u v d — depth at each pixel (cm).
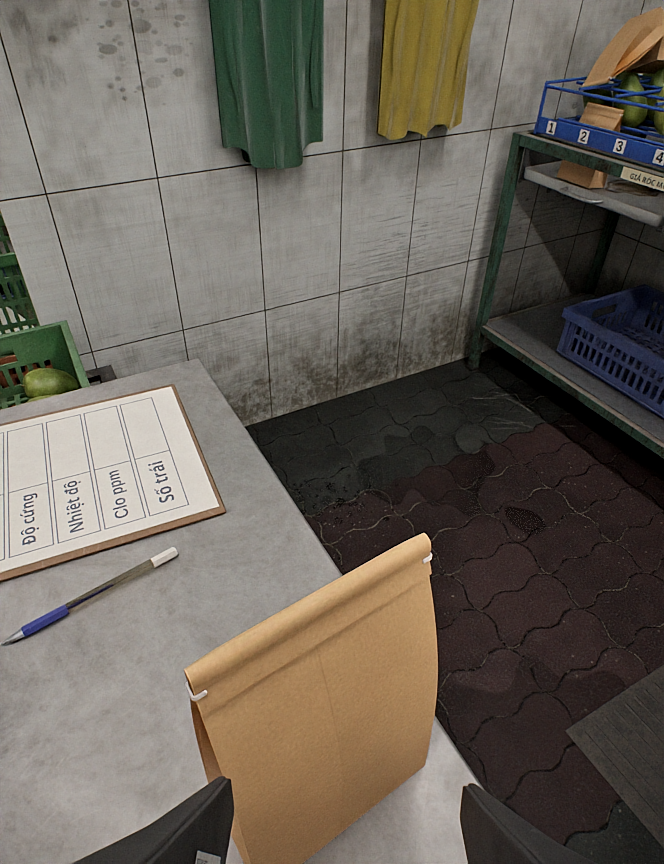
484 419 193.0
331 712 26.1
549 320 204.5
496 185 181.6
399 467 175.2
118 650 42.8
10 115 115.2
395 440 185.0
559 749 112.9
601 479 170.6
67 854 33.0
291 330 177.3
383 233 172.4
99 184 129.7
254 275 160.7
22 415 64.9
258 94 127.5
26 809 34.8
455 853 33.0
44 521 52.0
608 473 172.5
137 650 42.8
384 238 173.6
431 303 197.9
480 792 11.8
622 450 180.4
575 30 163.0
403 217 172.4
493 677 124.2
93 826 34.1
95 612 45.3
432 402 200.5
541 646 129.6
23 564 48.3
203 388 68.7
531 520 158.5
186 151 134.2
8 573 47.8
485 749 112.9
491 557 148.8
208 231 147.5
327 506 163.0
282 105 131.3
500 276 205.8
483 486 168.7
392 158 159.6
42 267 134.1
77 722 38.7
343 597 24.1
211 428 62.8
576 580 143.2
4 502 53.9
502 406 198.4
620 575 144.3
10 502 53.9
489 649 129.2
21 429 62.2
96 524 51.7
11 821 34.3
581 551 150.1
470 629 133.0
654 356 156.0
